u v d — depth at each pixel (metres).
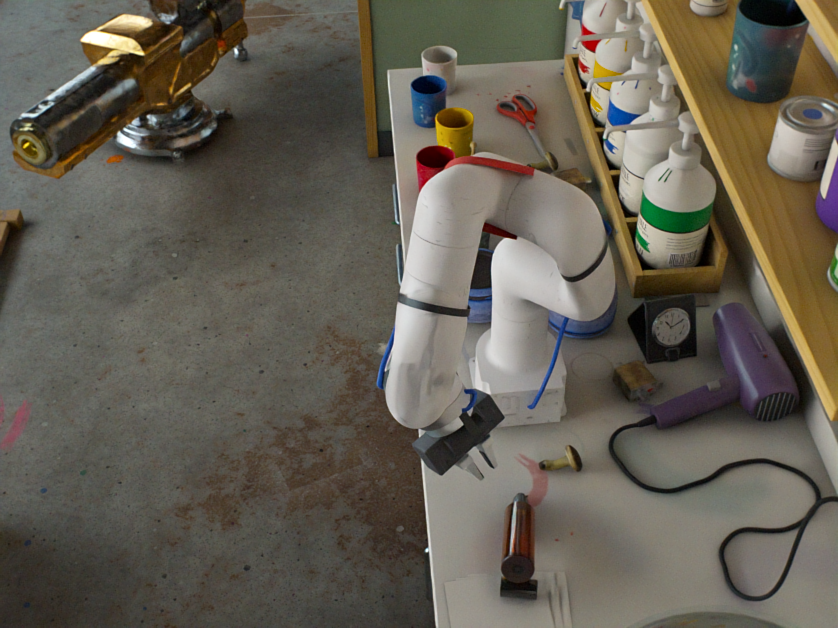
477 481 1.503
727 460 1.516
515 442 1.552
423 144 2.095
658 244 1.723
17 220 3.354
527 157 2.054
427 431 1.346
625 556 1.408
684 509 1.459
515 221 1.238
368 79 3.394
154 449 2.722
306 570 2.451
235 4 3.802
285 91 3.917
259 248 3.280
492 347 1.558
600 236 1.264
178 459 2.696
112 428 2.777
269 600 2.398
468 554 1.418
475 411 1.351
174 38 3.441
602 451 1.535
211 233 3.339
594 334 1.688
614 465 1.516
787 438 1.542
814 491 1.473
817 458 1.514
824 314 1.097
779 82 1.356
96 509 2.593
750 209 1.223
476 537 1.436
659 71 1.710
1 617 2.388
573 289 1.313
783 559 1.397
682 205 1.658
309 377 2.885
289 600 2.397
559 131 2.113
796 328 1.090
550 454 1.534
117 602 2.406
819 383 1.040
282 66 4.044
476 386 1.609
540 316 1.486
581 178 1.952
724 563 1.388
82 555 2.499
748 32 1.323
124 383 2.890
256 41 4.184
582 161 2.039
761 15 1.381
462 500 1.481
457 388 1.320
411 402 1.248
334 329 3.015
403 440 2.718
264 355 2.950
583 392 1.617
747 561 1.397
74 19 4.356
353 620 2.356
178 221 3.388
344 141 3.677
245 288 3.151
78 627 2.364
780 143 1.248
